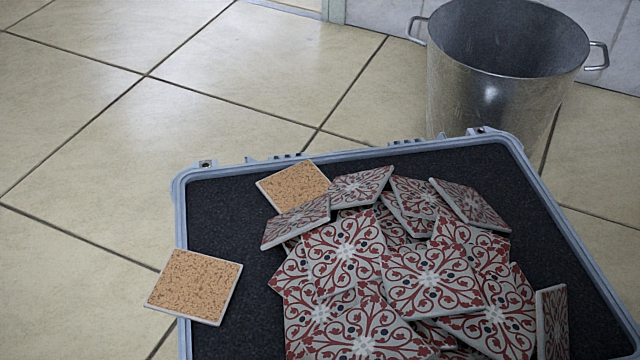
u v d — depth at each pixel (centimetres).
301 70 128.8
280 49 134.7
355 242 64.9
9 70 127.2
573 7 117.2
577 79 126.7
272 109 118.7
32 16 143.7
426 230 68.2
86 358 79.2
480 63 112.2
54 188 101.9
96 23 141.7
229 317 66.5
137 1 149.8
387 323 53.5
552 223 77.3
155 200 100.2
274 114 117.7
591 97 123.2
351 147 110.8
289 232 67.6
